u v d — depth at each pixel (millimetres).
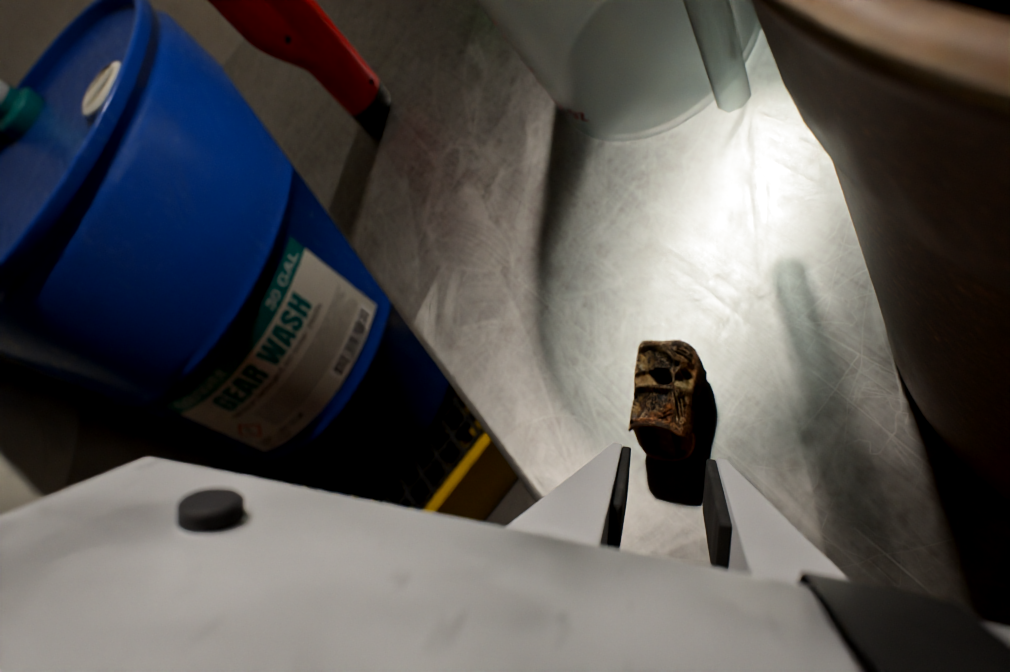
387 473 1235
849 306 193
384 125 375
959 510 160
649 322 229
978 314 87
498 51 342
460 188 315
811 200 213
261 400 983
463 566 54
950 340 104
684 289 226
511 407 247
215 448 1265
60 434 982
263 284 904
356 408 1095
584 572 54
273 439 1060
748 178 230
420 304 298
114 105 733
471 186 311
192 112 817
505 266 278
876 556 166
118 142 743
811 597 53
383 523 61
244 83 513
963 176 59
